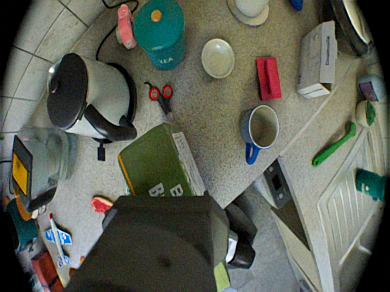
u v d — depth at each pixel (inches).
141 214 5.67
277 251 57.10
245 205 56.18
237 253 42.73
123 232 3.27
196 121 19.28
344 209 19.90
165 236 3.43
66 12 13.43
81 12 15.44
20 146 10.49
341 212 20.01
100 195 19.71
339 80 18.91
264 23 18.68
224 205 19.71
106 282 2.02
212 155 19.45
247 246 44.47
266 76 18.47
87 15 16.65
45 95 19.11
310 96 17.99
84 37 18.76
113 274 2.18
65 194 19.76
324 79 13.45
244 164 19.49
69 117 10.62
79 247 20.13
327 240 19.89
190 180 9.23
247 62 18.95
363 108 16.82
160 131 7.93
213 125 19.30
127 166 8.01
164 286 2.30
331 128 19.25
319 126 19.25
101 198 19.41
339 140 18.23
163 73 19.04
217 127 19.31
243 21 18.32
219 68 18.75
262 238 56.79
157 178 8.03
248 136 16.01
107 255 2.57
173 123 19.10
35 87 16.68
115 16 18.66
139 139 7.99
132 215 5.58
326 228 19.80
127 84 17.82
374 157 19.43
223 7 18.63
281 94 18.57
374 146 19.24
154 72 19.04
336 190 19.83
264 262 57.29
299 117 19.21
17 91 13.47
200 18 18.72
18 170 10.58
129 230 3.34
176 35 13.43
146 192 8.07
